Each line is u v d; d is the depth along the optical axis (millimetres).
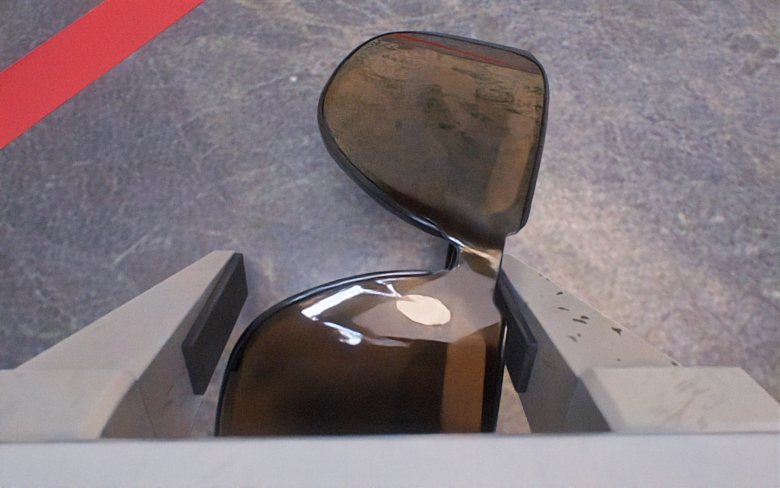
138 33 149
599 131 138
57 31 149
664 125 138
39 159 135
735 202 131
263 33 149
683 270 125
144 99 141
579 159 135
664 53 146
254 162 135
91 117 139
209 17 151
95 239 128
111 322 69
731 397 53
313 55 146
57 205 131
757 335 119
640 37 148
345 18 151
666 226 128
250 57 146
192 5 152
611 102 141
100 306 122
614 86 143
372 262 125
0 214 130
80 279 124
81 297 123
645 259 126
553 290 84
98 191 132
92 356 61
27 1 153
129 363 59
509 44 147
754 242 127
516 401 114
